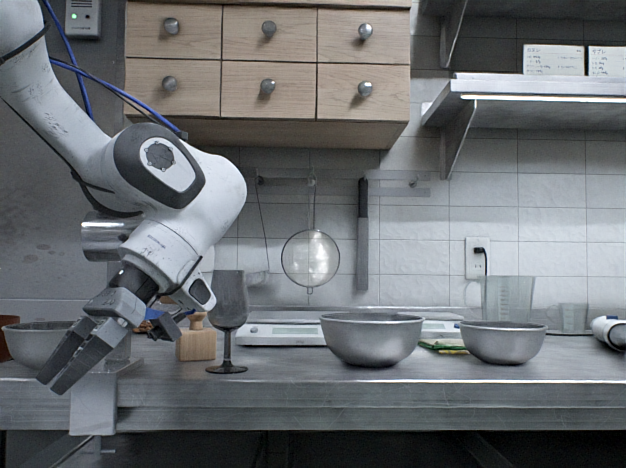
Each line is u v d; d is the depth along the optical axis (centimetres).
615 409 75.1
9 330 71.3
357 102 116.7
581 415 74.9
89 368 51.4
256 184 142.2
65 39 67.6
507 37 147.0
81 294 138.7
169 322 60.5
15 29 52.0
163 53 115.6
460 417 74.2
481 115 133.9
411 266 142.6
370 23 117.8
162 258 58.1
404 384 71.2
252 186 141.9
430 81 145.5
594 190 145.6
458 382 71.5
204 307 62.0
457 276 142.9
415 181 139.1
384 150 144.0
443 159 144.0
